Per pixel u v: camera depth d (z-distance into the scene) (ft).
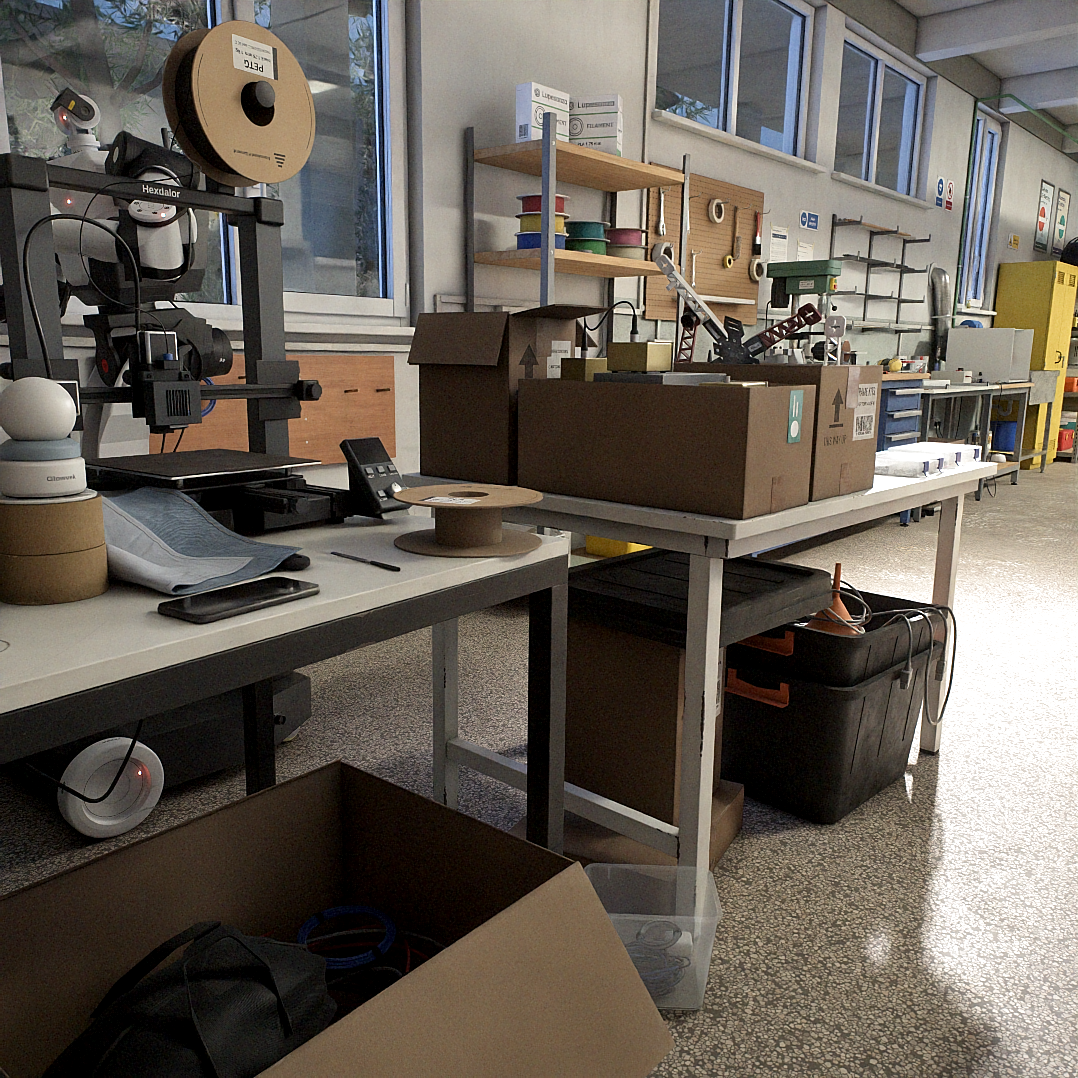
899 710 7.248
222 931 3.688
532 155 11.298
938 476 6.785
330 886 5.081
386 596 3.457
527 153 11.189
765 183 17.329
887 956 5.399
